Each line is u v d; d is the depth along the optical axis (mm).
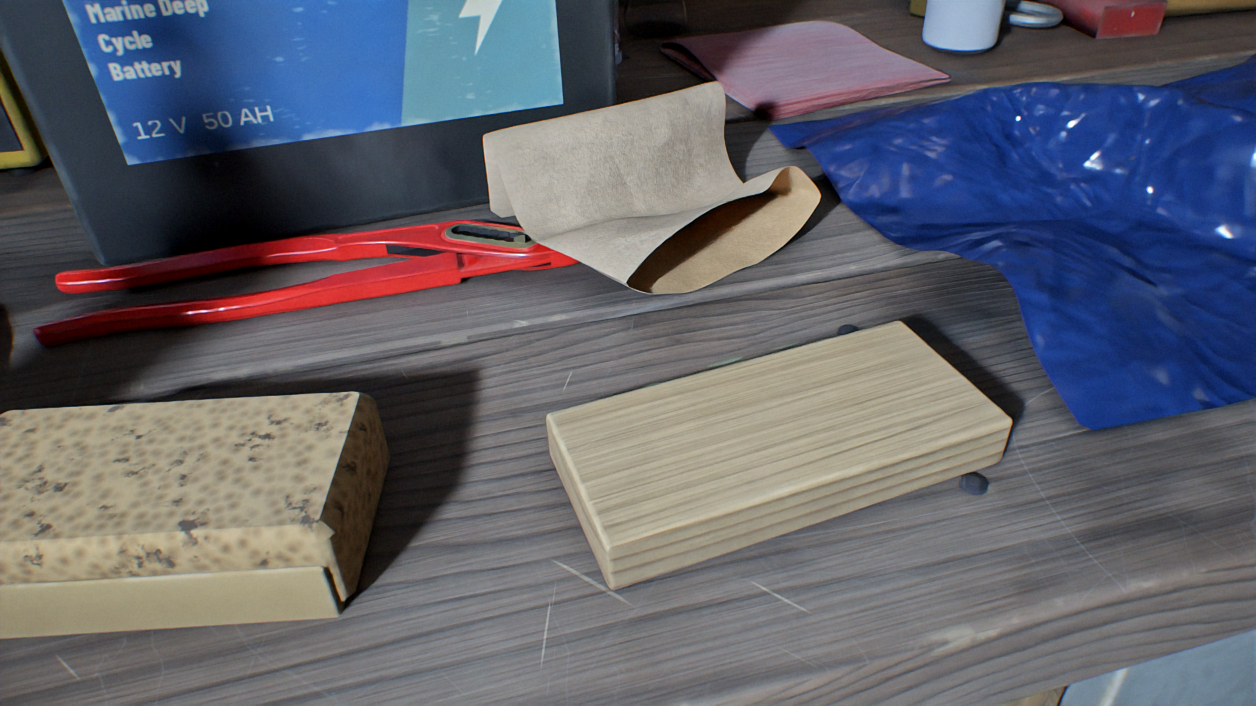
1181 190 410
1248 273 368
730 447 271
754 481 259
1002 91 457
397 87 404
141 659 237
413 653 237
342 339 358
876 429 276
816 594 249
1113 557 257
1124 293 345
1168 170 415
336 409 271
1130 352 320
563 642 238
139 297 389
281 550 232
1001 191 435
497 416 316
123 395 334
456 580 256
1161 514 270
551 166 406
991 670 251
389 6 383
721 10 741
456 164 434
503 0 397
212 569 234
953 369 300
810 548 263
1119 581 250
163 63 368
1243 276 367
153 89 372
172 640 242
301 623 245
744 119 545
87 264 414
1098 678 331
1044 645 251
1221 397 311
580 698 225
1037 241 363
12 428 267
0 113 465
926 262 403
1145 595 250
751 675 229
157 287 395
